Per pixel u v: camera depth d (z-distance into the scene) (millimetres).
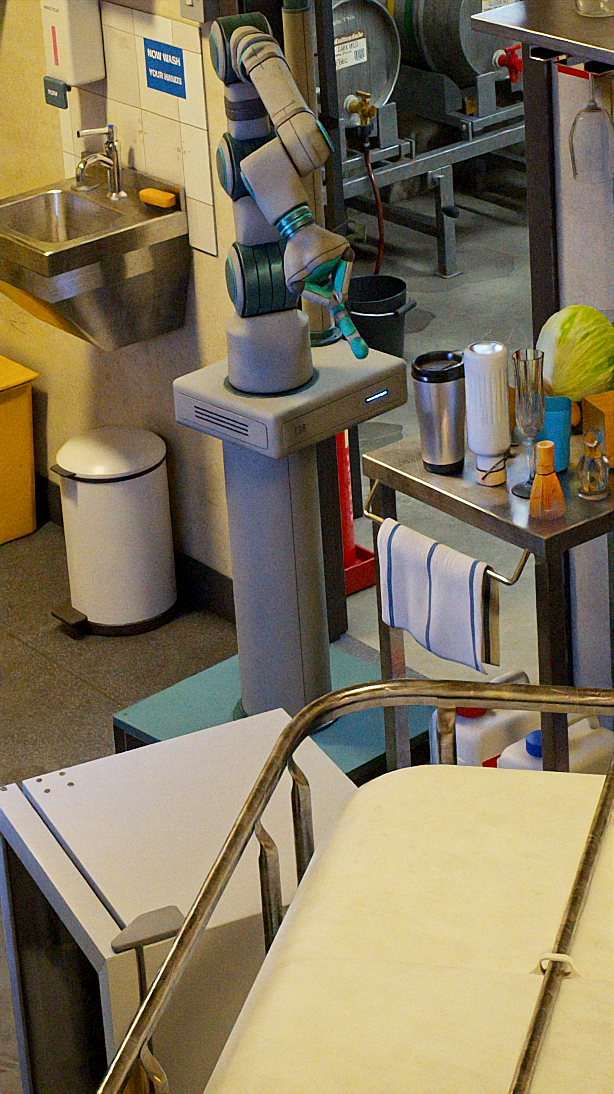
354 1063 2800
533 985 2887
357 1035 2842
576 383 4830
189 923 2989
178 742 4093
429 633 4693
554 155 5128
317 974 2952
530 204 5197
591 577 5348
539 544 4479
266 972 3027
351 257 4588
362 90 8153
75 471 6393
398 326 7753
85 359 6769
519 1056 2764
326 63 6554
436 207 8349
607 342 4829
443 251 8375
